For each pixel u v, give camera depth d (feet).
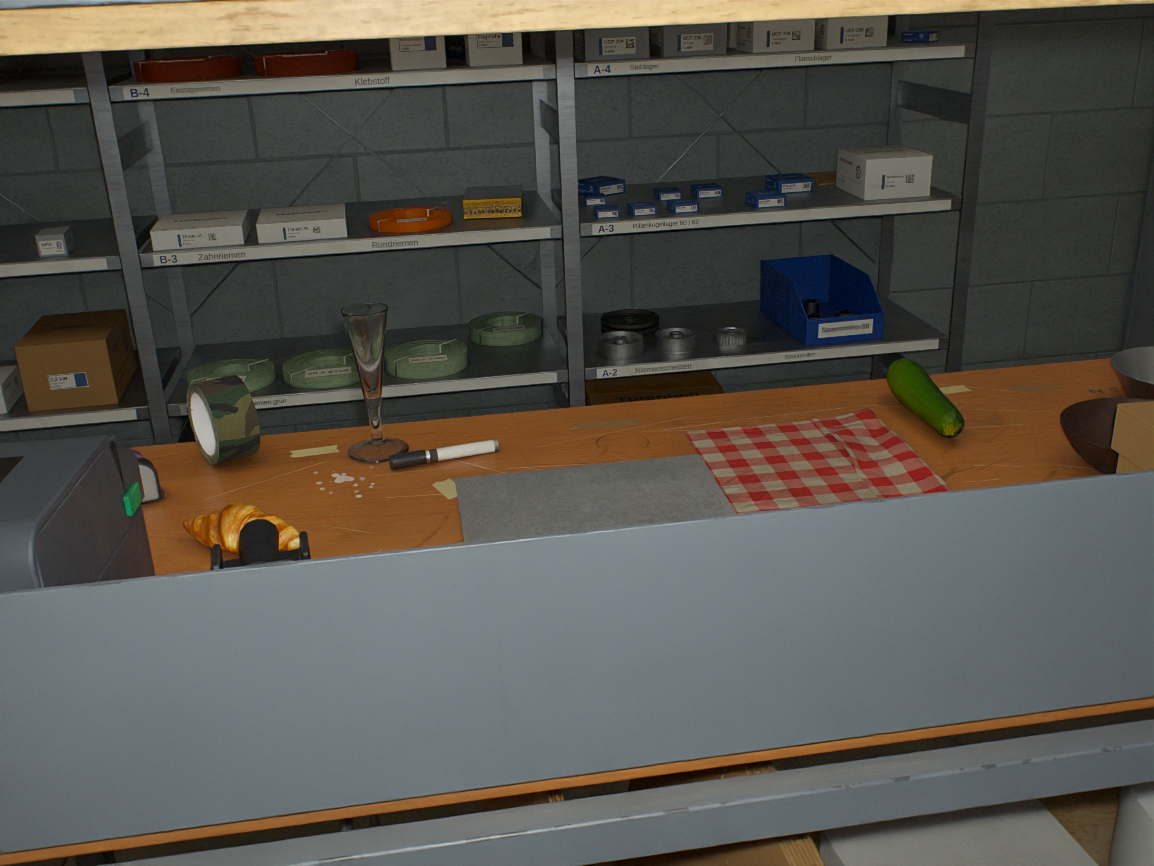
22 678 2.397
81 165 9.565
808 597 2.643
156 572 3.764
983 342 11.562
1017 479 4.193
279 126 9.704
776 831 2.827
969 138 9.006
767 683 2.715
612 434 4.743
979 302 11.388
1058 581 2.743
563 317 10.580
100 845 2.678
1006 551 2.686
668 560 2.546
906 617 2.710
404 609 2.483
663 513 4.023
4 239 8.979
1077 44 10.570
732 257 10.794
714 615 2.620
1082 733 2.969
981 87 8.868
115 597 2.363
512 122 10.005
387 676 2.539
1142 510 2.706
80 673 2.415
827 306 10.535
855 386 5.174
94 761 2.498
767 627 2.656
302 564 2.404
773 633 2.665
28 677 2.399
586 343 9.814
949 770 2.854
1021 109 10.715
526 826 2.720
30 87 8.014
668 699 2.686
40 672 2.399
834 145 10.550
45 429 10.340
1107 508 2.687
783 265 10.439
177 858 2.662
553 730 2.666
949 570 2.680
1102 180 11.114
